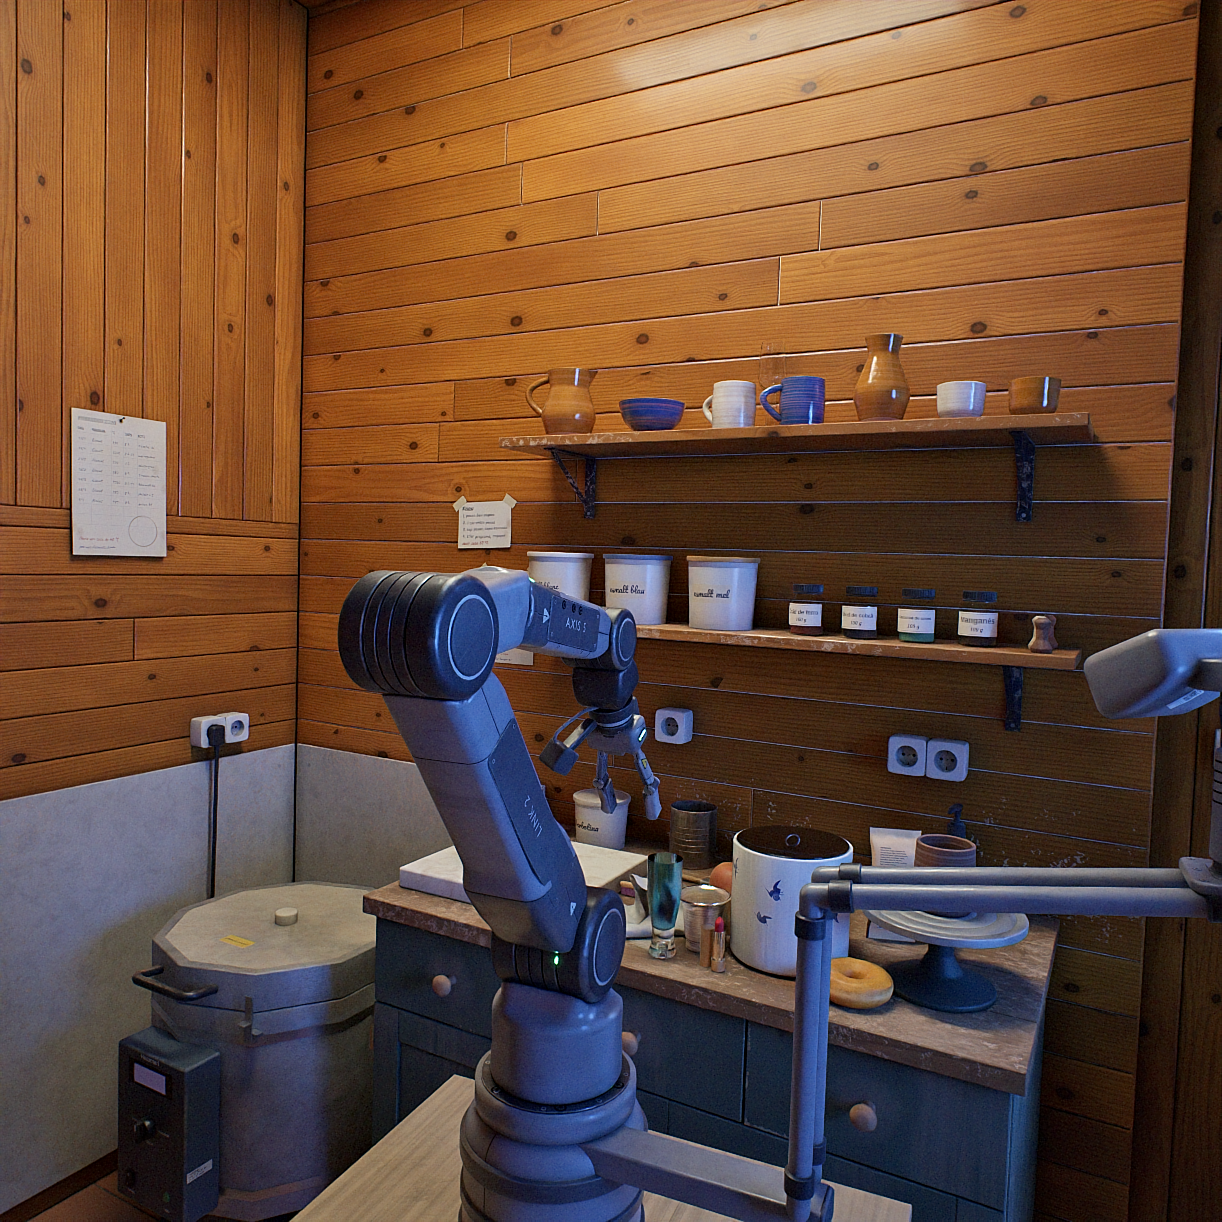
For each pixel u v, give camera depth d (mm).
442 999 1529
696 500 1889
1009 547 1608
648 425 1774
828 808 1774
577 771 2042
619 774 1991
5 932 1817
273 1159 1693
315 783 2400
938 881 691
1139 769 1523
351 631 586
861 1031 1182
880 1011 1230
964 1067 1122
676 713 1878
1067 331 1560
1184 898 597
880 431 1512
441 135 2175
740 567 1692
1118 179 1515
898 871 704
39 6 1804
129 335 1998
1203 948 1580
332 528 2375
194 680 2180
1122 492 1524
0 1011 1817
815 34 1747
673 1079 1329
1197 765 1578
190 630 2164
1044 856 1595
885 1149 1186
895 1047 1161
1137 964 1532
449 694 585
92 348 1929
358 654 586
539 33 2039
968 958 1408
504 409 2109
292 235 2363
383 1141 1078
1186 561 1578
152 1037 1707
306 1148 1717
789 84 1773
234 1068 1677
